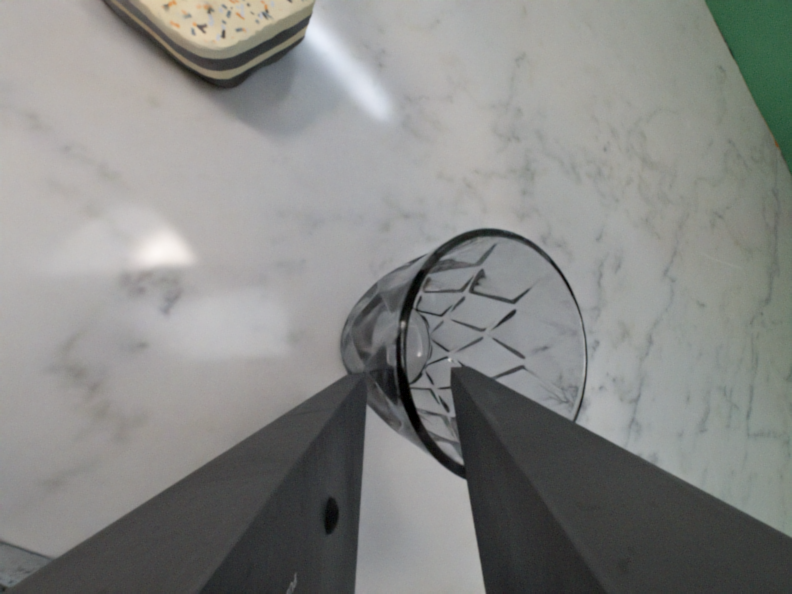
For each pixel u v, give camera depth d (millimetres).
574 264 292
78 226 136
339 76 203
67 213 135
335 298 185
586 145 325
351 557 75
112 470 132
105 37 148
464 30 261
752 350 463
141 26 145
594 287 303
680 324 372
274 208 175
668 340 355
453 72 250
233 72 156
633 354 320
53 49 139
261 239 170
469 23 265
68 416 128
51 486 124
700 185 446
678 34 473
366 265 196
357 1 216
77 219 136
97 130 143
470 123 252
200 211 158
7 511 118
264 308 166
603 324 302
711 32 542
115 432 134
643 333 333
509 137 271
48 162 134
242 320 161
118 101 148
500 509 53
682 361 364
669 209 393
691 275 400
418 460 197
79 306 133
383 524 182
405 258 210
